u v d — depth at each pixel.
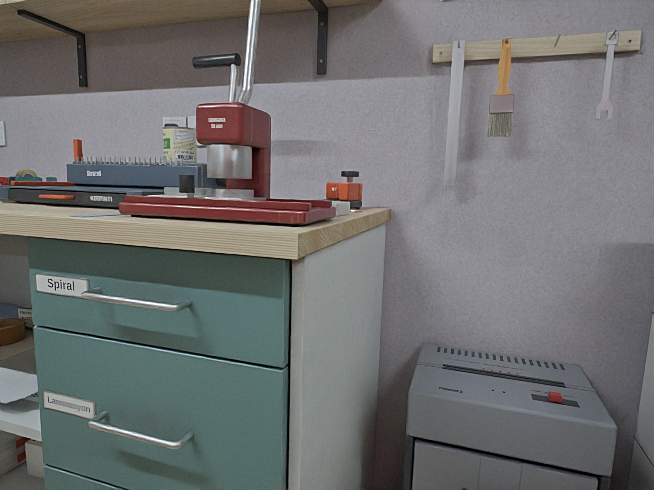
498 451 0.810
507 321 1.059
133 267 0.626
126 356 0.653
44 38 1.401
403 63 1.058
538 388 0.871
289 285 0.600
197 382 0.616
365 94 1.097
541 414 0.777
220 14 1.157
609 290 0.980
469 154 1.037
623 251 0.961
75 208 0.794
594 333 1.001
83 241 0.651
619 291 0.974
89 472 0.711
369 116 1.101
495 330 1.071
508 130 0.954
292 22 1.133
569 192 0.980
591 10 0.922
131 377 0.655
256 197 0.683
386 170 1.105
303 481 0.620
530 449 0.790
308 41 1.126
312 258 0.587
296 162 1.180
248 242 0.525
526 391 0.856
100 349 0.668
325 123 1.140
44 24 1.236
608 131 0.940
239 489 0.617
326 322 0.671
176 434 0.641
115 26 1.271
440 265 1.093
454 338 1.106
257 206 0.592
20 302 1.550
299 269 0.563
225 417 0.609
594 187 0.963
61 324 0.687
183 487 0.651
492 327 1.072
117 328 0.651
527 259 1.026
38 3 1.117
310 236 0.544
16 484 1.209
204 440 0.626
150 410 0.651
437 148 1.058
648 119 0.915
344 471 0.862
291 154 1.182
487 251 1.053
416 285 1.119
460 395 0.832
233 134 0.613
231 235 0.531
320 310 0.637
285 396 0.584
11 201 0.948
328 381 0.705
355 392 0.906
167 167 0.933
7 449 1.241
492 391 0.852
